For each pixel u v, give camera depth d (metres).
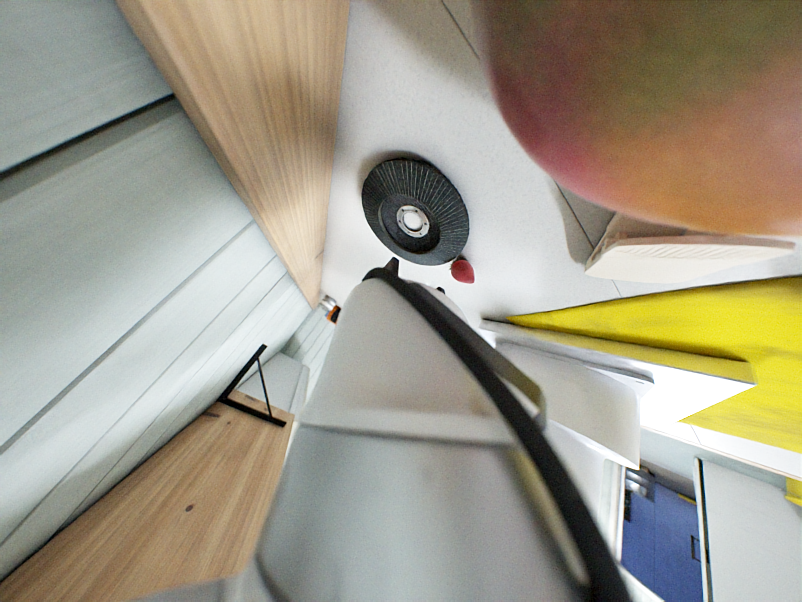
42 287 0.062
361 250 0.277
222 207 0.108
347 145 0.134
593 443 0.159
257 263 0.195
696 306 0.099
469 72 0.074
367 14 0.074
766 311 0.084
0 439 0.080
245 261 0.171
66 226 0.058
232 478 0.328
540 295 0.160
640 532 4.448
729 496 1.844
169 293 0.118
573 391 0.174
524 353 0.221
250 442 0.426
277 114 0.079
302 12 0.061
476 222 0.133
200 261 0.121
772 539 1.595
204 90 0.053
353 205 0.193
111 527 0.200
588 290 0.130
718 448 0.212
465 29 0.065
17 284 0.056
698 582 3.639
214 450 0.356
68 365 0.087
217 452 0.356
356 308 0.060
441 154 0.107
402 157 0.115
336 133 0.130
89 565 0.171
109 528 0.198
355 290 0.069
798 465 0.162
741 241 0.056
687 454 2.183
